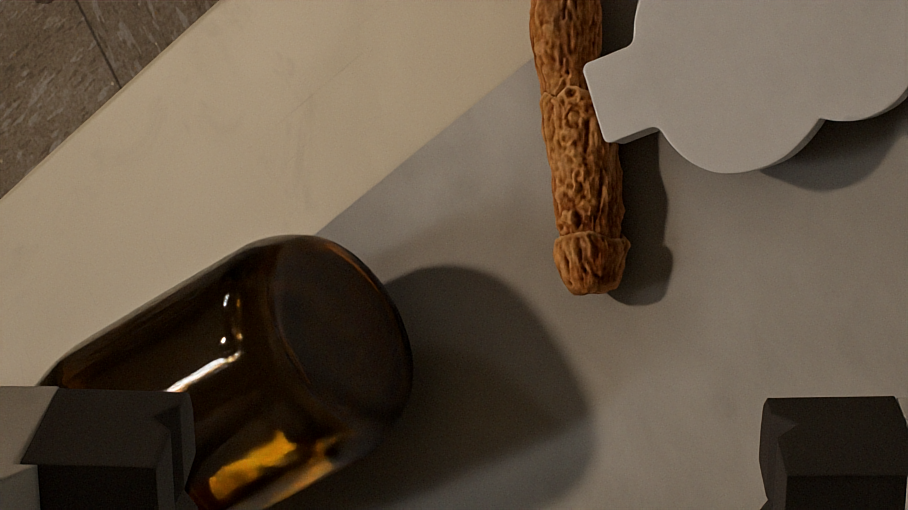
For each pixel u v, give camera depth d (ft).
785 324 1.666
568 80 1.716
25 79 5.349
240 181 1.934
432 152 1.829
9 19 5.382
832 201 1.648
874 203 1.631
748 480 1.679
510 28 1.798
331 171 1.885
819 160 1.654
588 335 1.752
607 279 1.705
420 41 1.842
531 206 1.780
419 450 1.830
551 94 1.723
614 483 1.737
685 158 1.711
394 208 1.847
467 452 1.806
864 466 0.503
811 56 1.608
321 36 1.893
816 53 1.607
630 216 1.735
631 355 1.732
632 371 1.731
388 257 1.849
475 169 1.808
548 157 1.728
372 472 1.853
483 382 1.800
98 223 2.016
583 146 1.709
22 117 5.351
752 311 1.680
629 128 1.665
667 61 1.656
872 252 1.631
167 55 1.979
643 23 1.664
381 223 1.853
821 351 1.650
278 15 1.917
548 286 1.771
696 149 1.642
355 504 1.861
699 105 1.643
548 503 1.767
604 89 1.675
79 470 0.505
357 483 1.861
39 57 5.328
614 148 1.713
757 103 1.624
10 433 0.520
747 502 1.679
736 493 1.683
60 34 5.295
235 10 1.941
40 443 0.515
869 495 0.500
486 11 1.810
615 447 1.737
